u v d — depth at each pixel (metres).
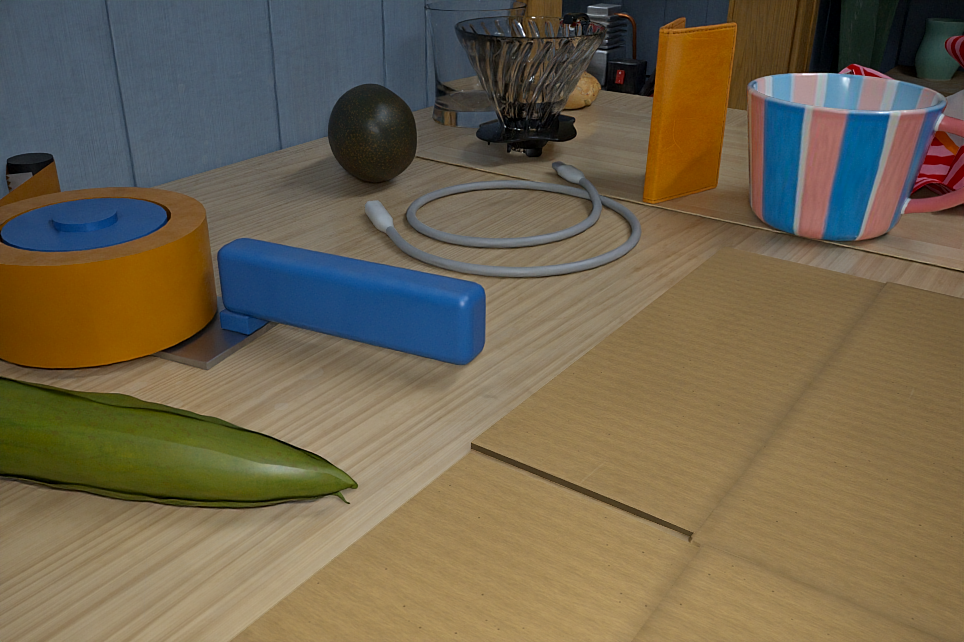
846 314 0.449
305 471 0.306
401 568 0.281
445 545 0.291
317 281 0.399
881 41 1.898
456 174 0.683
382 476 0.337
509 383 0.400
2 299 0.386
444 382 0.400
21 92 0.561
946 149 0.645
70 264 0.378
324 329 0.409
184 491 0.306
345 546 0.301
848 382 0.388
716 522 0.303
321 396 0.389
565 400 0.373
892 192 0.532
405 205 0.617
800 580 0.278
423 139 0.774
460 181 0.667
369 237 0.562
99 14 0.590
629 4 2.710
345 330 0.403
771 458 0.337
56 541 0.303
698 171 0.632
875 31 1.902
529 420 0.359
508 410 0.380
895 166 0.521
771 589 0.274
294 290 0.407
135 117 0.631
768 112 0.535
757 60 1.812
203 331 0.435
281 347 0.429
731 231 0.576
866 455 0.339
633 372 0.395
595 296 0.484
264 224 0.581
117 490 0.310
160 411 0.315
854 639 0.256
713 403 0.372
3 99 0.553
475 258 0.532
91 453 0.303
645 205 0.621
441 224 0.584
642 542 0.293
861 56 1.868
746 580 0.278
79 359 0.396
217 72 0.678
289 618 0.262
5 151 0.563
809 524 0.302
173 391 0.391
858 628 0.260
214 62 0.673
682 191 0.630
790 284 0.482
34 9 0.555
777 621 0.262
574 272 0.514
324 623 0.260
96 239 0.404
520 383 0.400
